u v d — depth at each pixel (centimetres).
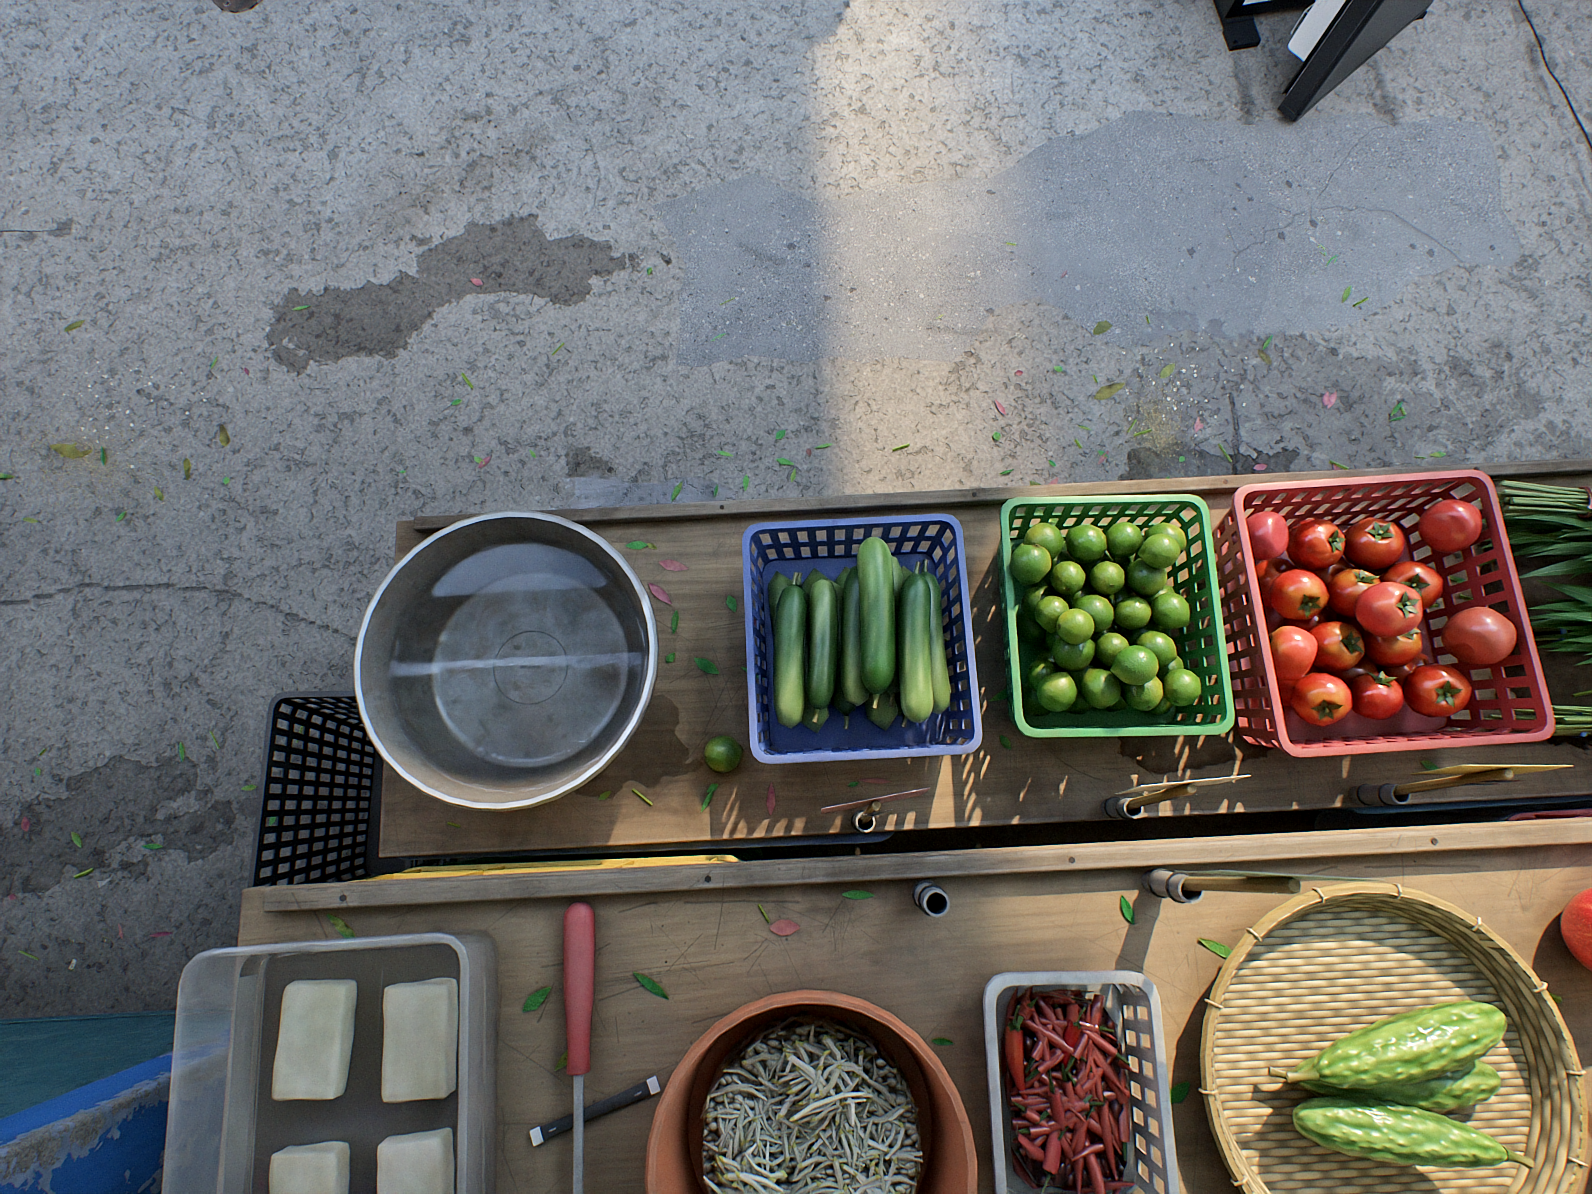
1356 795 99.9
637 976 75.0
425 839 101.0
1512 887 76.2
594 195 166.5
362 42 174.7
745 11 175.7
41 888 139.2
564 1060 73.6
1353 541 99.7
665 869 76.2
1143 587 95.8
